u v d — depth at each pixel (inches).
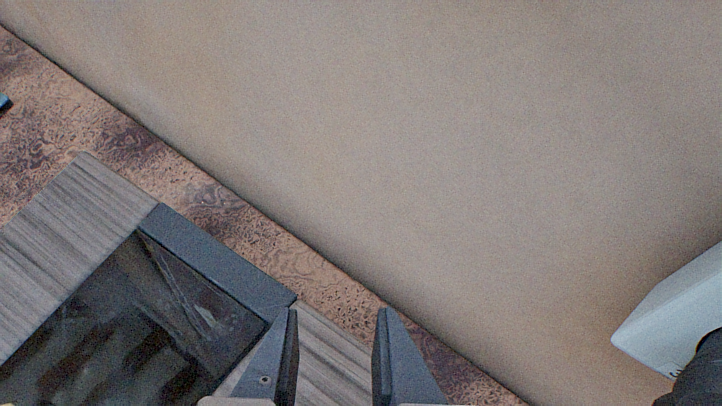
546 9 5.81
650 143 6.08
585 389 10.81
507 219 8.76
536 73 6.46
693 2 4.83
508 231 8.96
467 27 6.67
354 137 10.13
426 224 10.55
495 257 9.74
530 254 8.99
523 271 9.45
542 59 6.27
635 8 5.20
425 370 3.38
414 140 8.96
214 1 10.14
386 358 3.64
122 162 17.65
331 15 8.20
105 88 18.57
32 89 19.73
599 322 9.00
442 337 13.86
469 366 13.19
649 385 9.27
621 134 6.25
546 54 6.19
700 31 4.95
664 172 6.22
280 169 13.41
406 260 12.21
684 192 6.23
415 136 8.87
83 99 19.04
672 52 5.25
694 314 5.82
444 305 12.49
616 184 6.80
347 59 8.67
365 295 14.36
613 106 6.08
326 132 10.69
